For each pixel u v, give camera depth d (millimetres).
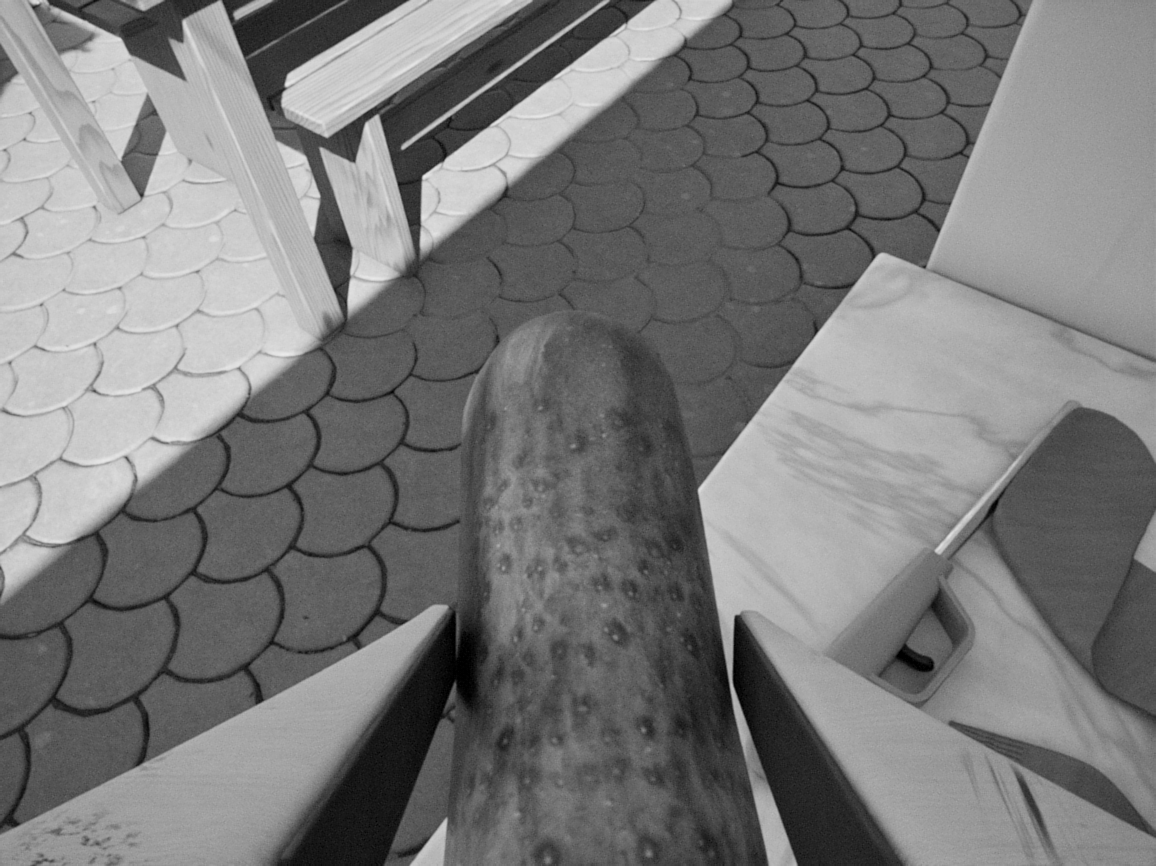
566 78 2248
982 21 2339
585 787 124
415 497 1455
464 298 1751
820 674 121
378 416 1568
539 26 1912
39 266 1867
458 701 153
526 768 129
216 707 1244
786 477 438
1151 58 382
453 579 1357
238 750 93
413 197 1963
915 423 456
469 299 1748
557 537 151
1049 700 363
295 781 86
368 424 1557
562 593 144
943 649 379
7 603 1363
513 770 130
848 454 445
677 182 1958
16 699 1263
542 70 2276
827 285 1731
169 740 1218
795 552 411
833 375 479
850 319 505
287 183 1430
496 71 1863
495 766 133
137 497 1478
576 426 165
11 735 1232
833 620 389
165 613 1340
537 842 121
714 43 2326
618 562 148
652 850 119
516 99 2195
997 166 460
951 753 94
